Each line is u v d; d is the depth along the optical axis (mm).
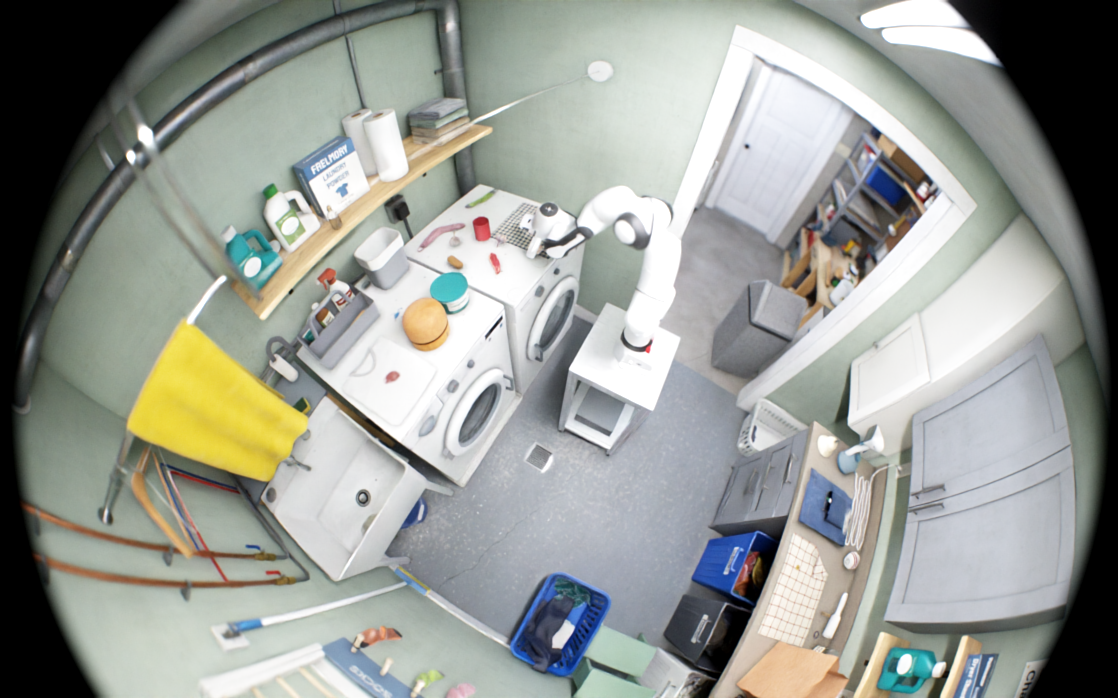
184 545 380
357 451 1478
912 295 903
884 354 1138
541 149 1449
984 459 438
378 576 1442
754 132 2336
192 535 528
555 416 2229
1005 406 379
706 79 793
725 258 2992
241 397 618
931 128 348
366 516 1370
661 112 1012
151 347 547
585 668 1355
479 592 1769
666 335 1499
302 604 756
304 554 1067
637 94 985
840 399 1671
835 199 2297
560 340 2456
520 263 1452
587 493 2049
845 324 1277
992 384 456
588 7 686
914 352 911
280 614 621
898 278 899
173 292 574
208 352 471
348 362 1204
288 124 656
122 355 417
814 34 395
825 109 1655
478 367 1448
